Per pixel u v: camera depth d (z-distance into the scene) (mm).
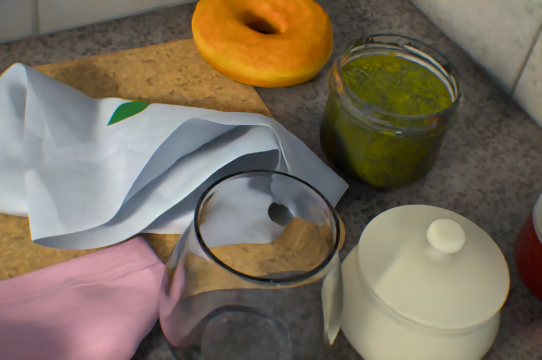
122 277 483
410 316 426
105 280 481
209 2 622
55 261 497
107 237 496
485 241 462
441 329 427
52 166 519
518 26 632
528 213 581
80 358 439
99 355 442
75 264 490
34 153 519
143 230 511
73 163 527
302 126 607
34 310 454
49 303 459
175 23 664
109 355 445
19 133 536
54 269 487
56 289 472
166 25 661
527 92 643
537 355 505
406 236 451
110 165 530
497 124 638
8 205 505
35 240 478
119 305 464
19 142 532
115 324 453
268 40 603
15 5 602
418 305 428
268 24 652
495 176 601
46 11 619
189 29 661
